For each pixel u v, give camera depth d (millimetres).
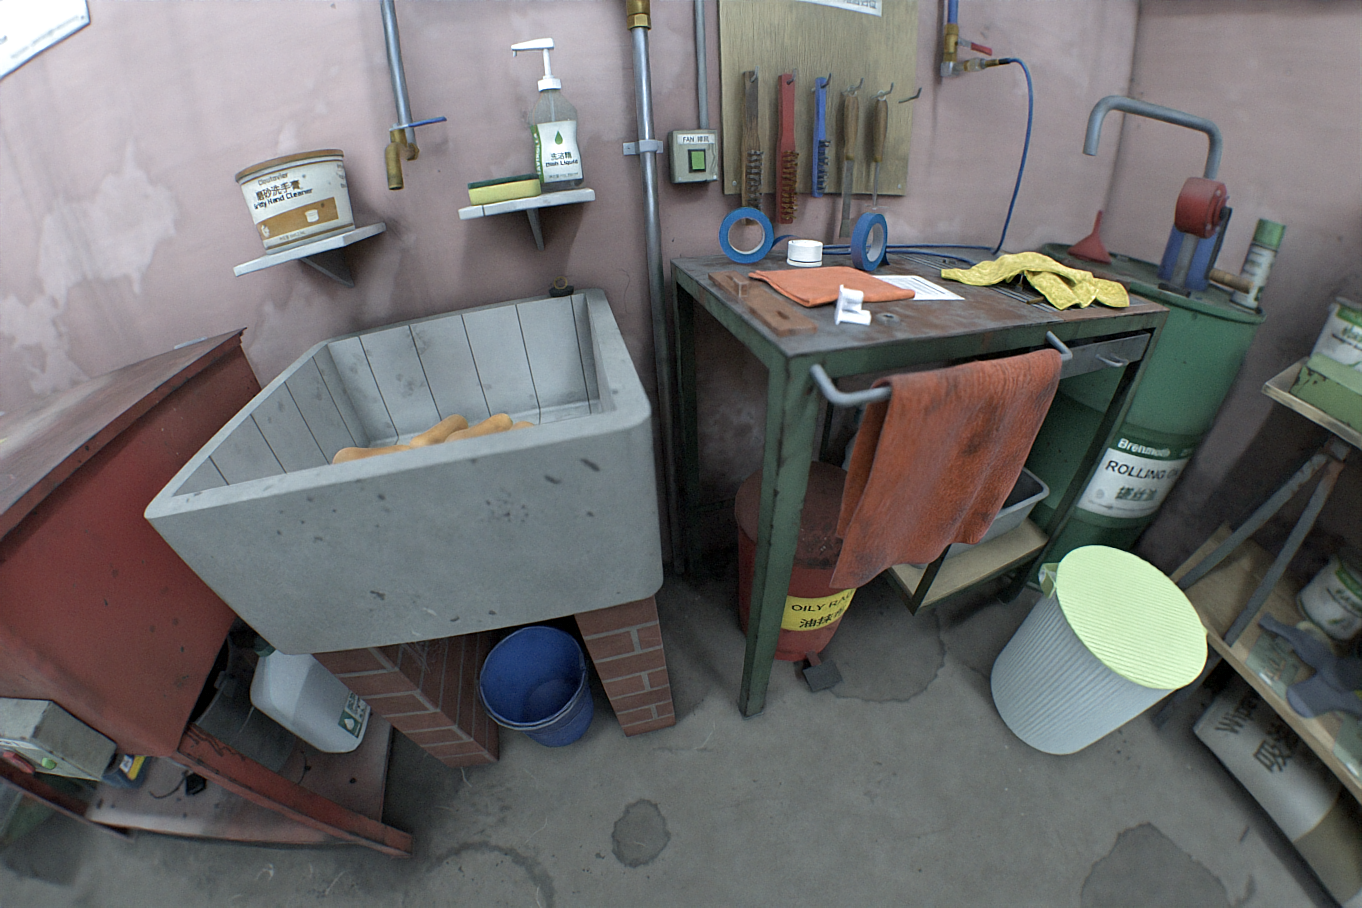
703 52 599
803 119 701
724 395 996
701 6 557
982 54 696
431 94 543
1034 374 421
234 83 421
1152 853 437
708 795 721
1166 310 549
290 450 519
